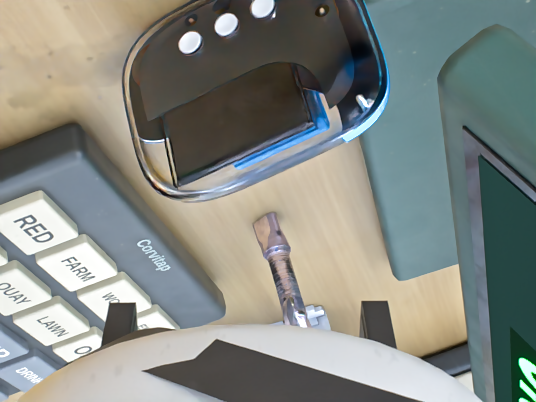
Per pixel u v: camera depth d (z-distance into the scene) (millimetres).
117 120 340
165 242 380
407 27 316
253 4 289
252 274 447
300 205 410
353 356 140
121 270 384
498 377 387
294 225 422
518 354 343
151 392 132
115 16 301
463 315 537
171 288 404
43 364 421
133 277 390
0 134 331
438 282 498
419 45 325
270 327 146
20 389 434
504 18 324
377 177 384
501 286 313
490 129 247
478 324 366
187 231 406
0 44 299
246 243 424
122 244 370
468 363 556
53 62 310
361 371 137
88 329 406
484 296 335
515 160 246
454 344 566
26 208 331
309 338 143
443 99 258
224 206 397
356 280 475
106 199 344
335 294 482
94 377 139
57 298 387
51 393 141
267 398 123
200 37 292
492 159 255
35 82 315
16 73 310
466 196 290
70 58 310
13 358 417
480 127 250
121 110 336
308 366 136
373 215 430
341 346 142
